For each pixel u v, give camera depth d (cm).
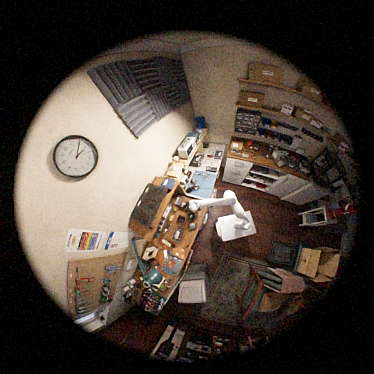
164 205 79.1
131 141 56.7
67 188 27.8
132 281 86.7
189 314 99.2
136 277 93.7
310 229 104.9
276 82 27.9
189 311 102.9
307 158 82.7
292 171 87.8
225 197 61.8
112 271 60.9
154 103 53.7
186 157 105.7
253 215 158.8
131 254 88.7
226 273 127.3
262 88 46.9
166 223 119.1
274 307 44.1
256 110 76.2
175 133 100.8
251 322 59.9
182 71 51.9
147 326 64.7
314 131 46.2
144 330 53.5
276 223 138.7
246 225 73.8
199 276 97.6
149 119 57.5
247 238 145.0
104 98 25.1
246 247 138.8
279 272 62.8
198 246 161.1
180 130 107.3
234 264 131.1
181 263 93.3
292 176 91.4
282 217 138.8
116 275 65.7
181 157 109.2
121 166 57.3
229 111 95.1
